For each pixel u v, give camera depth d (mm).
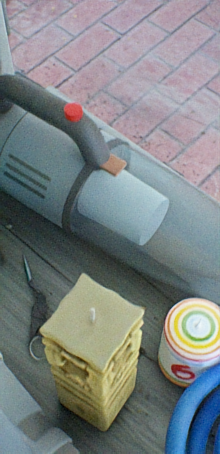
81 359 410
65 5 2021
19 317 595
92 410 495
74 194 559
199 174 1669
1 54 716
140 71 1867
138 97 1813
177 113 1781
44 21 1981
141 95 1817
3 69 735
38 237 641
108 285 613
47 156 570
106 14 2001
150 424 543
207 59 1894
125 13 2000
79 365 410
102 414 489
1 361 488
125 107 1795
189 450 517
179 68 1874
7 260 627
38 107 542
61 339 399
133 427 542
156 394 557
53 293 608
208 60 1892
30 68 1873
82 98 1810
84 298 414
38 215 655
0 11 672
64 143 571
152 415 547
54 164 567
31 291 609
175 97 1813
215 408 533
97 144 542
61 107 536
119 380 466
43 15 1995
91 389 459
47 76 1855
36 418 454
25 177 579
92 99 1811
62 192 566
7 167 587
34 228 647
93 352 394
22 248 635
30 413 451
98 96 1815
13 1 2029
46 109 539
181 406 480
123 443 535
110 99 1809
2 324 591
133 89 1829
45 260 627
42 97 542
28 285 613
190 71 1867
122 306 411
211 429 541
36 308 594
